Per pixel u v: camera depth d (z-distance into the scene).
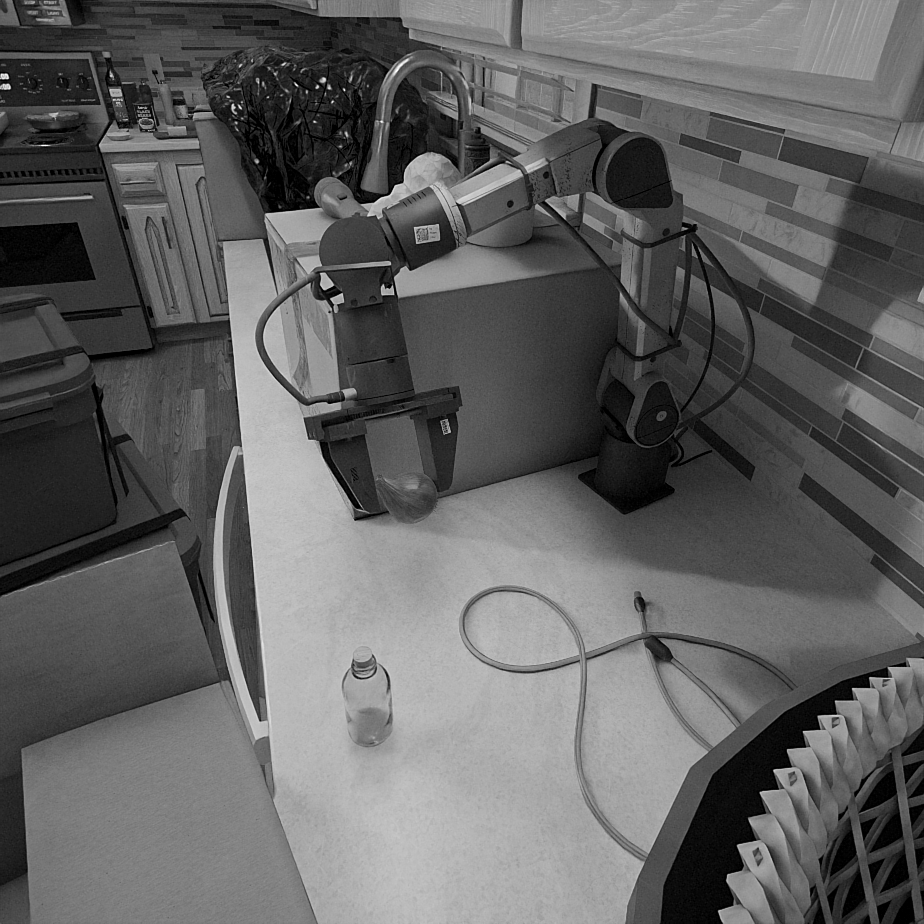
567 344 0.781
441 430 0.620
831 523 0.739
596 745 0.560
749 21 0.308
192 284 3.063
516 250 0.779
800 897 0.156
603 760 0.549
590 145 0.562
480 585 0.709
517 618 0.672
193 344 3.227
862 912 0.197
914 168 0.583
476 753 0.552
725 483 0.865
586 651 0.640
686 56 0.353
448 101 1.534
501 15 0.569
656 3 0.369
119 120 2.888
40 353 1.391
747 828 0.260
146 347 3.066
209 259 3.026
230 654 0.745
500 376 0.764
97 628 0.413
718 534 0.783
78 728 0.426
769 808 0.171
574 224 1.166
